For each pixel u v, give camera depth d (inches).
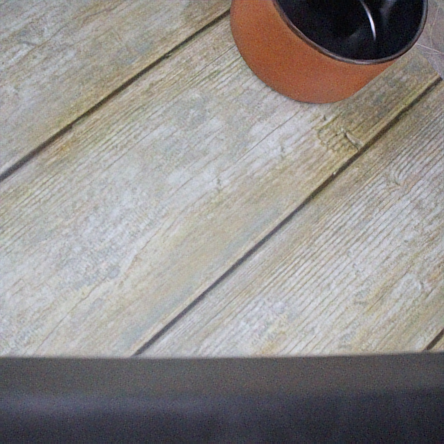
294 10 15.25
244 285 13.92
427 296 14.99
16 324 12.60
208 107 14.44
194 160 14.14
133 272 13.37
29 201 13.09
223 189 14.19
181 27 14.62
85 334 12.91
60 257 13.05
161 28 14.50
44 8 13.89
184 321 13.46
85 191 13.42
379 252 14.87
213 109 14.46
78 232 13.23
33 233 13.00
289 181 14.61
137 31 14.34
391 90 15.74
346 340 14.29
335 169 14.96
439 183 15.62
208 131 14.34
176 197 13.89
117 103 13.93
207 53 14.67
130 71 14.13
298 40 13.06
